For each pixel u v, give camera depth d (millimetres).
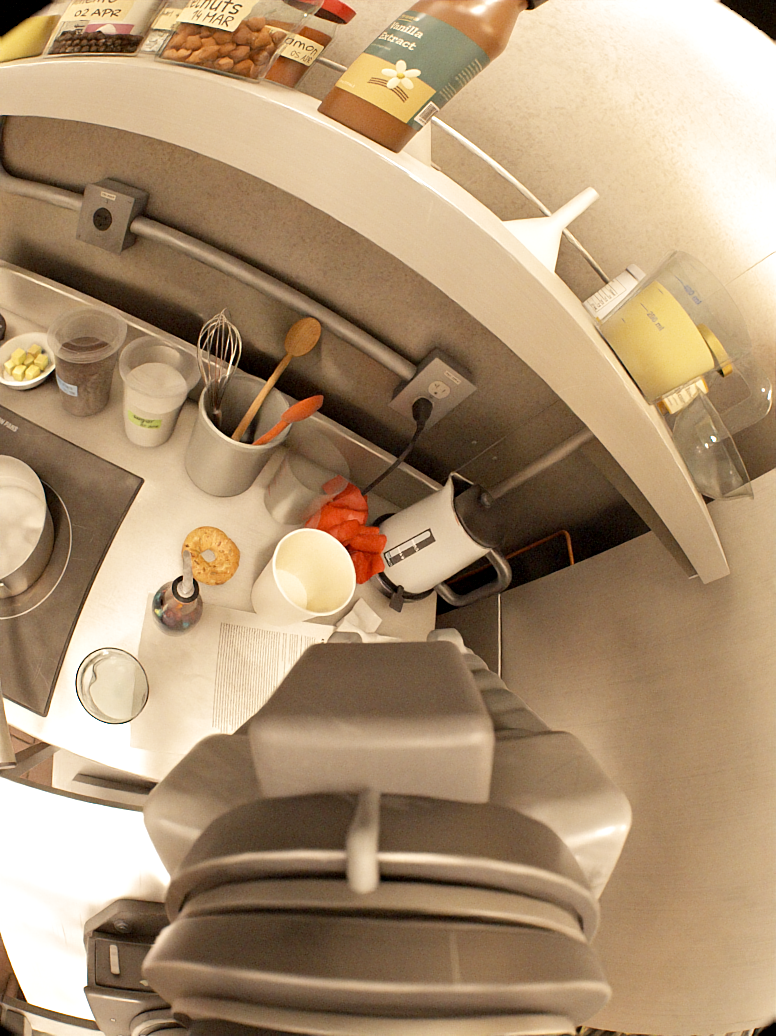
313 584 559
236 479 521
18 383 366
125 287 451
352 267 439
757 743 256
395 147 127
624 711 442
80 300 408
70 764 650
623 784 384
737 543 386
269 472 636
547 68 161
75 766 657
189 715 406
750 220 220
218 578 486
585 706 500
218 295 480
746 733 276
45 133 162
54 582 358
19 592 317
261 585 478
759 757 244
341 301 486
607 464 479
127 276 434
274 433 451
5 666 278
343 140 91
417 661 62
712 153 170
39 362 403
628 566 541
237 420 570
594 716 479
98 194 275
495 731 89
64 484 406
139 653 400
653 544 514
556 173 284
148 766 346
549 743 63
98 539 416
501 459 720
